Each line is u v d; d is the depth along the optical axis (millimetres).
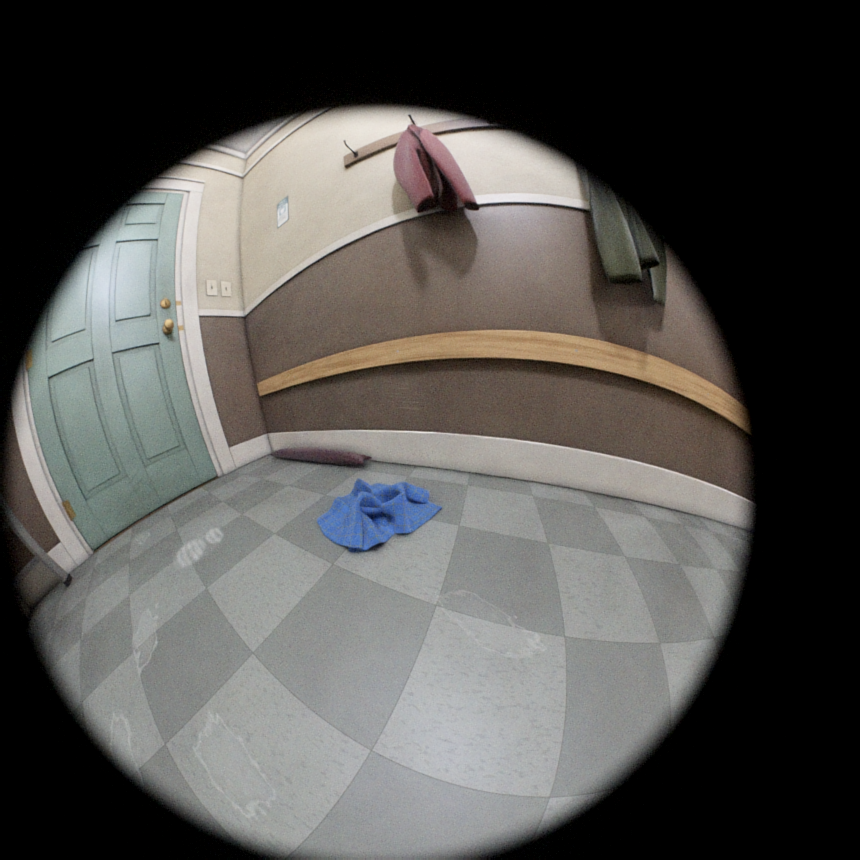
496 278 367
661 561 189
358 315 631
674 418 211
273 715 149
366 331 653
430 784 77
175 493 789
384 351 649
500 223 245
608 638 148
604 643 146
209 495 788
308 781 81
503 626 235
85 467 341
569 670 143
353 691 187
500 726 119
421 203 241
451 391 627
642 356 218
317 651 237
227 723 123
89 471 362
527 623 227
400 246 421
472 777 74
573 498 483
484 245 317
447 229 328
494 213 229
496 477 665
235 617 279
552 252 229
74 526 289
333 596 327
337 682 197
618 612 171
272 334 860
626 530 310
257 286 733
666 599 124
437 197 239
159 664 160
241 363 983
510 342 443
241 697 161
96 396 331
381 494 540
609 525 346
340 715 159
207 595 315
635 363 244
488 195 186
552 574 289
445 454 737
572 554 313
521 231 233
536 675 158
